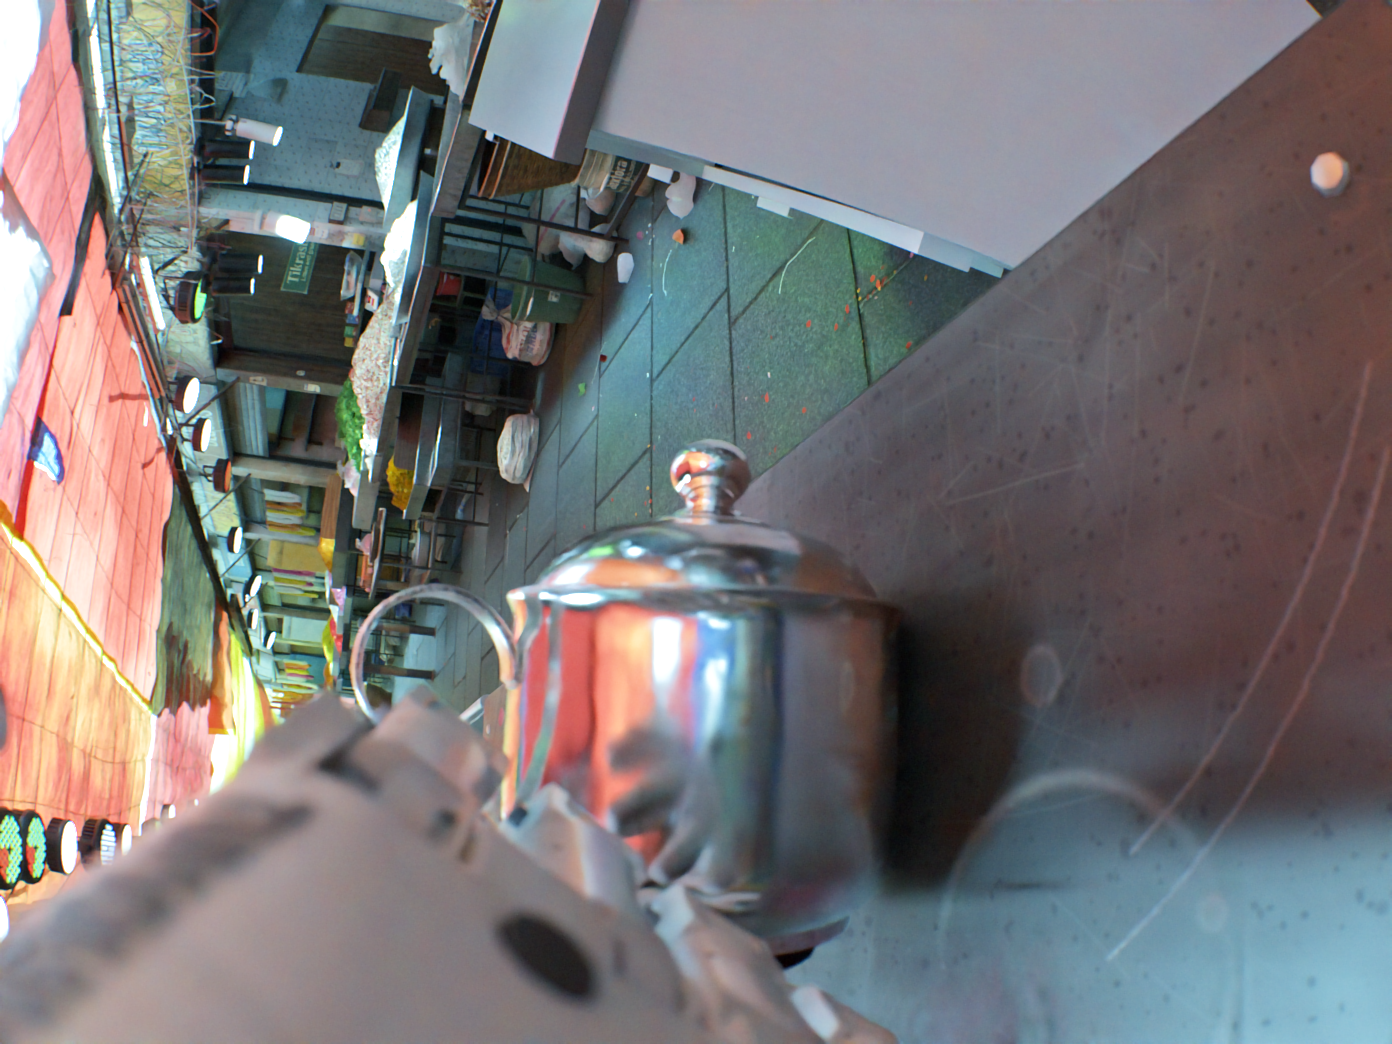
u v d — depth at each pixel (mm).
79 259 3564
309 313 7396
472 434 6900
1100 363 154
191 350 6499
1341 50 98
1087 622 151
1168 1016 113
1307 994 91
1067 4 571
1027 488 171
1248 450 121
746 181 985
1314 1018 88
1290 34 634
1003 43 575
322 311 7457
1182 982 113
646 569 164
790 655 158
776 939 156
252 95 5340
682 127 547
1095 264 157
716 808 149
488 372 5939
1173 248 138
